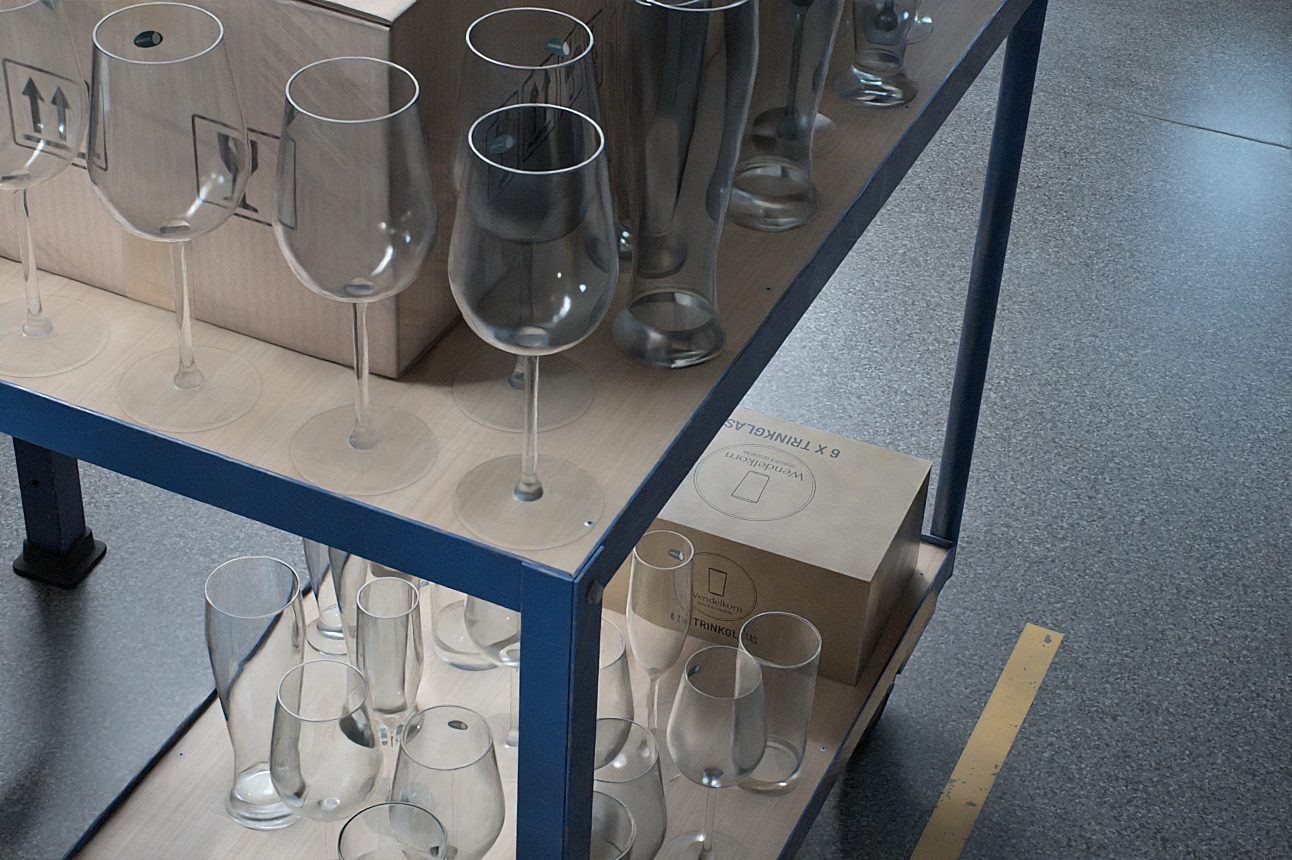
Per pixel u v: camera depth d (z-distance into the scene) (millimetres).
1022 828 2243
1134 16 3572
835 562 2007
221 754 1968
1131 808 2270
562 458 1303
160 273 1380
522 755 1303
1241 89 3407
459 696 2035
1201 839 2243
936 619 2472
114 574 2469
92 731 2288
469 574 1245
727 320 1416
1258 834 2251
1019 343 2877
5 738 2275
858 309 2919
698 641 2105
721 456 2115
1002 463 2688
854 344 2859
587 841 1362
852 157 1572
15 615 2412
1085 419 2761
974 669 2415
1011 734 2342
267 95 1270
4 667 2352
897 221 3084
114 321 1386
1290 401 2808
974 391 2118
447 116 1306
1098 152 3247
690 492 2073
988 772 2299
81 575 2457
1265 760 2330
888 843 2220
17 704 2312
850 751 2036
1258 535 2607
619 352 1385
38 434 1332
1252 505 2648
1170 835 2245
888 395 2780
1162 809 2271
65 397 1326
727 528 2036
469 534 1248
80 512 2449
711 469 2100
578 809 1327
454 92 1305
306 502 1268
